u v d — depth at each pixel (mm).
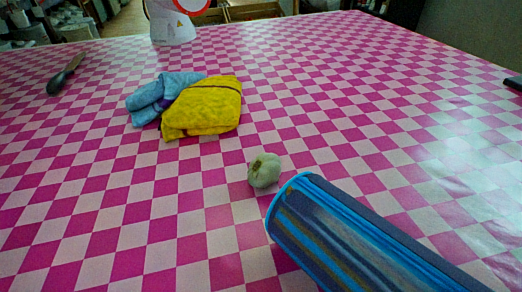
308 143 382
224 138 403
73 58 738
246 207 298
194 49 739
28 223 298
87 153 393
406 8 2237
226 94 418
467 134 377
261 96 501
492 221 267
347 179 323
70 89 576
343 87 511
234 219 286
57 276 248
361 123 413
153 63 672
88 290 236
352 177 325
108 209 307
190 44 777
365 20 870
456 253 243
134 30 4441
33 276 249
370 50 656
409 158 345
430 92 476
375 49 659
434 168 329
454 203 286
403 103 452
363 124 411
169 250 262
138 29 4478
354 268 170
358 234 177
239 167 350
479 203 284
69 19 3284
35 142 424
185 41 791
